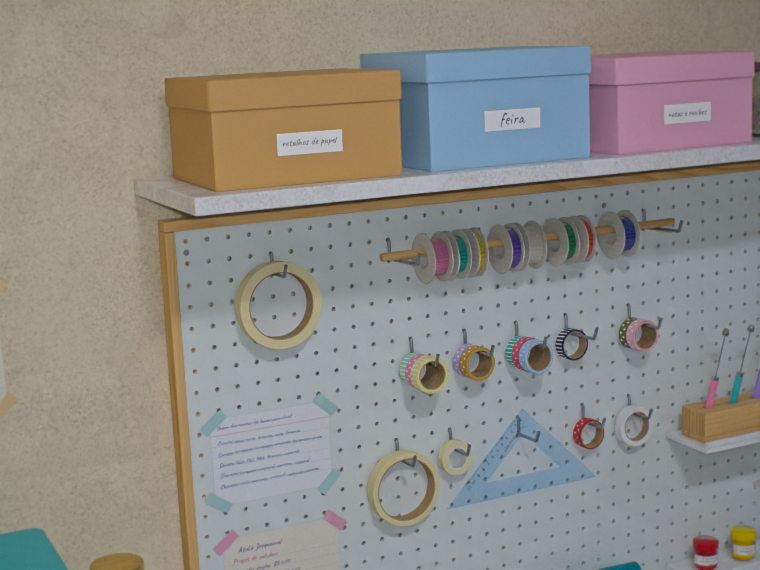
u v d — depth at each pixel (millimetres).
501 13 1607
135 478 1495
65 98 1393
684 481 1824
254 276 1469
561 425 1715
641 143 1487
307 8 1496
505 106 1404
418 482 1633
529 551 1725
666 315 1763
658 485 1804
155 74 1431
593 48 1674
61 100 1391
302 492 1564
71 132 1401
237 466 1522
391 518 1593
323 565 1592
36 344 1421
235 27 1463
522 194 1629
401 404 1605
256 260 1492
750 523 1892
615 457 1763
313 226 1516
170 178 1424
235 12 1460
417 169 1406
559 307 1684
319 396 1553
